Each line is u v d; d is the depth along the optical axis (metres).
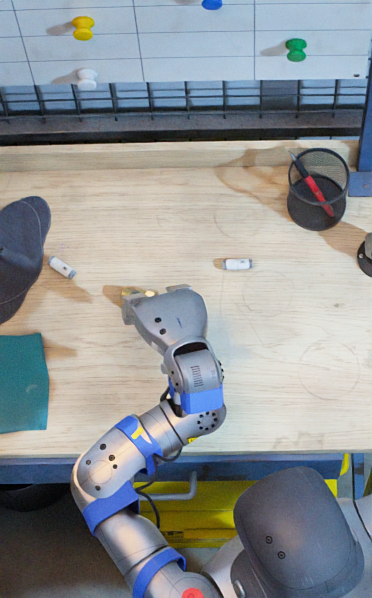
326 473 2.168
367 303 2.125
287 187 2.168
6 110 2.184
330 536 1.642
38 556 2.973
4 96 2.143
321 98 2.169
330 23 1.747
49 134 2.152
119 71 1.850
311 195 2.162
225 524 2.674
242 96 2.079
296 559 1.635
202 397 1.830
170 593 1.806
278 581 1.651
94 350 2.109
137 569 1.819
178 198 2.165
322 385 2.096
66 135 2.156
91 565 2.968
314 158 2.151
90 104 2.174
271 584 1.662
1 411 2.088
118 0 1.690
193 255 2.143
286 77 1.873
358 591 1.833
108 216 2.158
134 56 1.815
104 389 2.096
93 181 2.172
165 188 2.168
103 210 2.161
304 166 2.176
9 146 2.121
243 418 2.085
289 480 1.667
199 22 1.741
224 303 2.125
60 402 2.091
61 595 2.954
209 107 2.191
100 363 2.105
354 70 1.857
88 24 1.725
